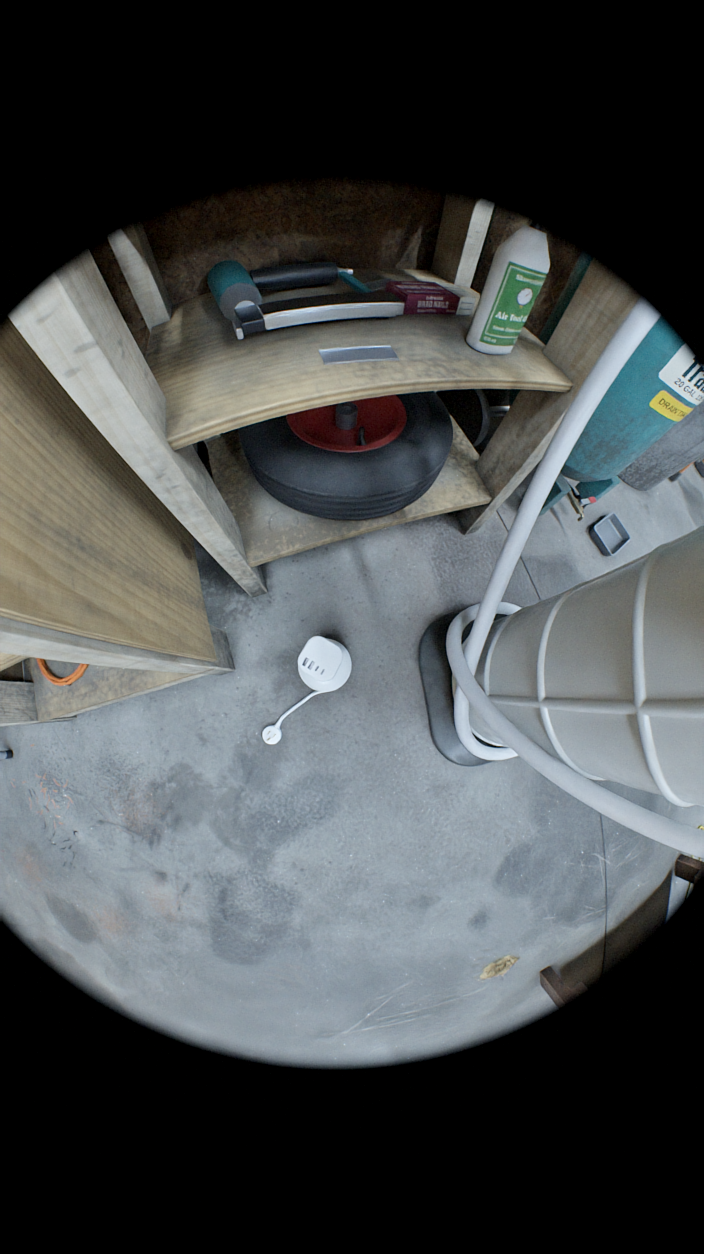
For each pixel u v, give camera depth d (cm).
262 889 46.9
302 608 60.2
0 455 10.9
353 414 43.1
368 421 46.8
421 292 23.2
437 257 28.4
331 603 60.4
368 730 54.8
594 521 66.2
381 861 48.6
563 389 24.7
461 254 24.3
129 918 42.8
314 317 22.5
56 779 50.6
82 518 20.3
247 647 58.4
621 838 46.4
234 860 48.4
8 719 35.4
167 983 37.7
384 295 22.7
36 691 44.0
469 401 56.6
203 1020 34.2
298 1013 37.0
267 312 20.8
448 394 62.7
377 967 41.6
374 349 23.2
